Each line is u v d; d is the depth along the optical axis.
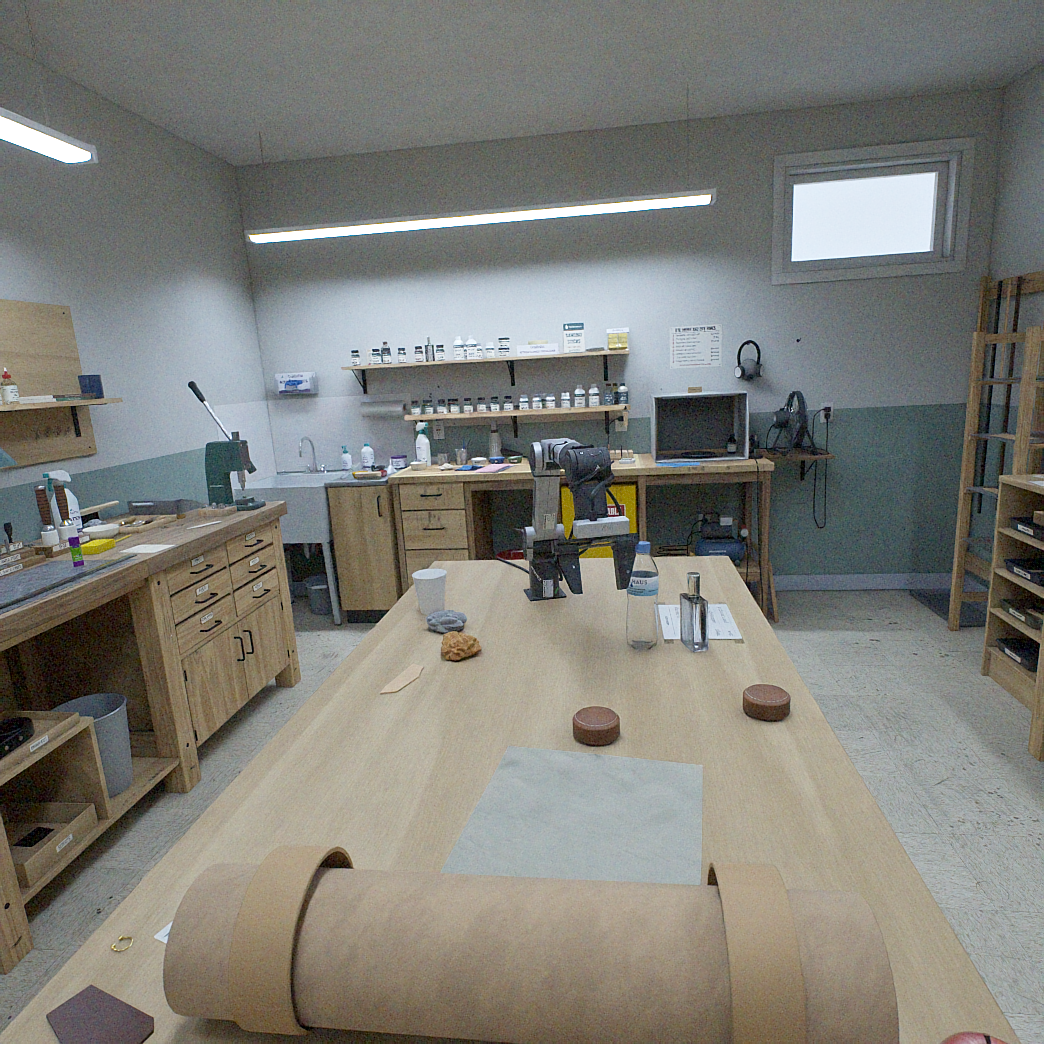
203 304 3.831
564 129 3.869
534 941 0.532
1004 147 3.622
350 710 1.153
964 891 1.869
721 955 0.511
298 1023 0.559
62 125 2.872
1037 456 3.341
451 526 3.915
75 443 2.874
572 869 0.758
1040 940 1.702
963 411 3.979
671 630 1.411
